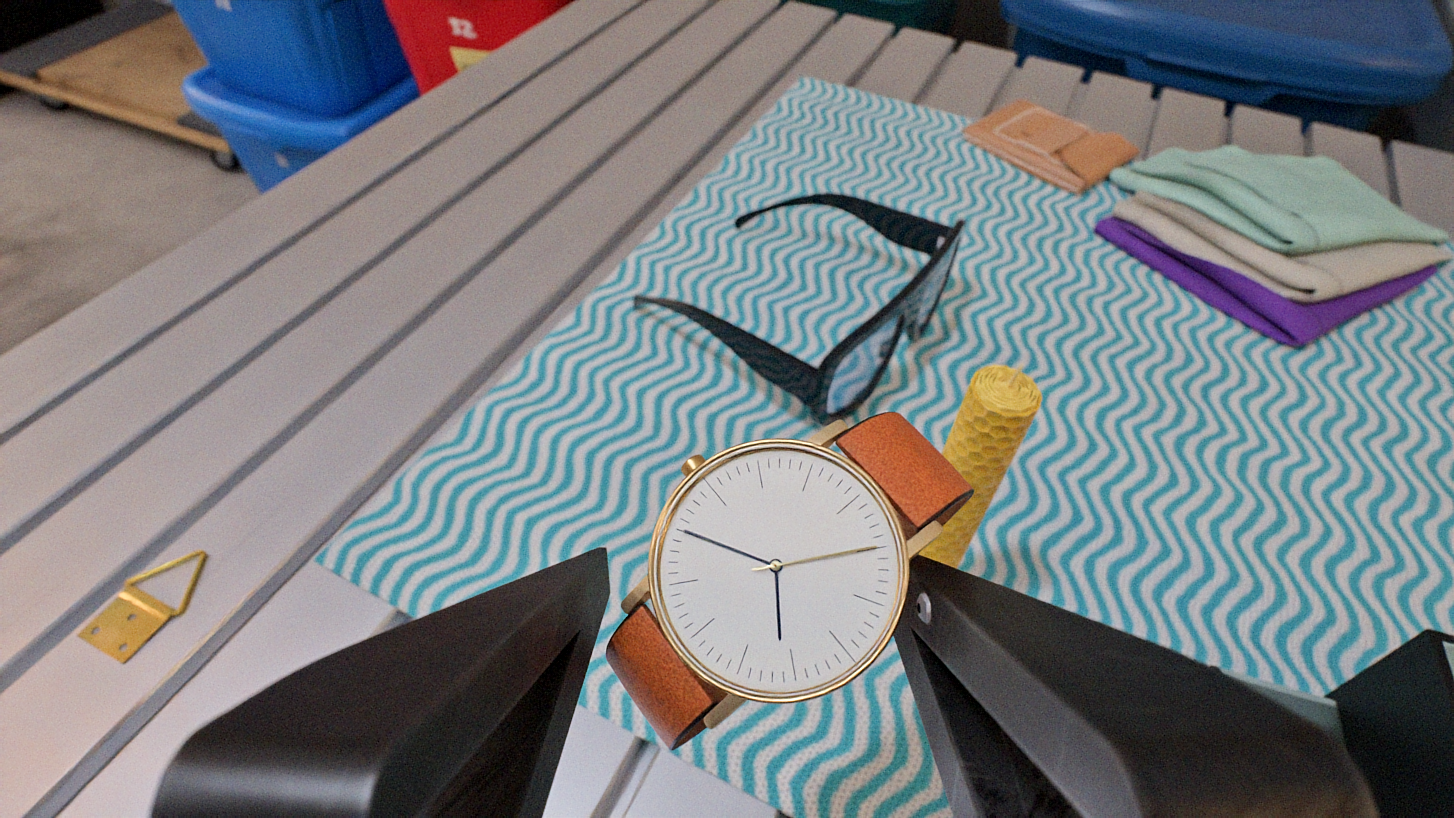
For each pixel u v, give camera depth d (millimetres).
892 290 478
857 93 644
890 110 627
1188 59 789
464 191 538
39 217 1766
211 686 304
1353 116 801
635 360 429
